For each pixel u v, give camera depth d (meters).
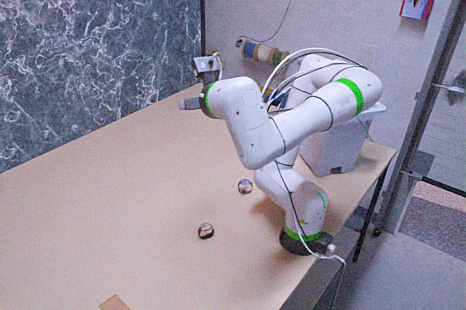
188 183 1.658
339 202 1.607
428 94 2.107
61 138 1.826
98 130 1.974
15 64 1.527
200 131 2.018
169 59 2.215
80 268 1.266
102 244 1.355
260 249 1.373
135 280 1.239
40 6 1.521
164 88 2.272
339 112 1.060
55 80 1.691
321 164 1.697
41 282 1.215
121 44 1.904
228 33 2.746
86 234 1.389
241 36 2.617
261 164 0.944
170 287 1.224
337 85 1.087
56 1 1.565
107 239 1.375
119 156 1.796
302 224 1.285
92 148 1.838
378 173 1.791
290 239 1.350
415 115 2.081
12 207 1.483
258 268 1.304
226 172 1.737
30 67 1.580
